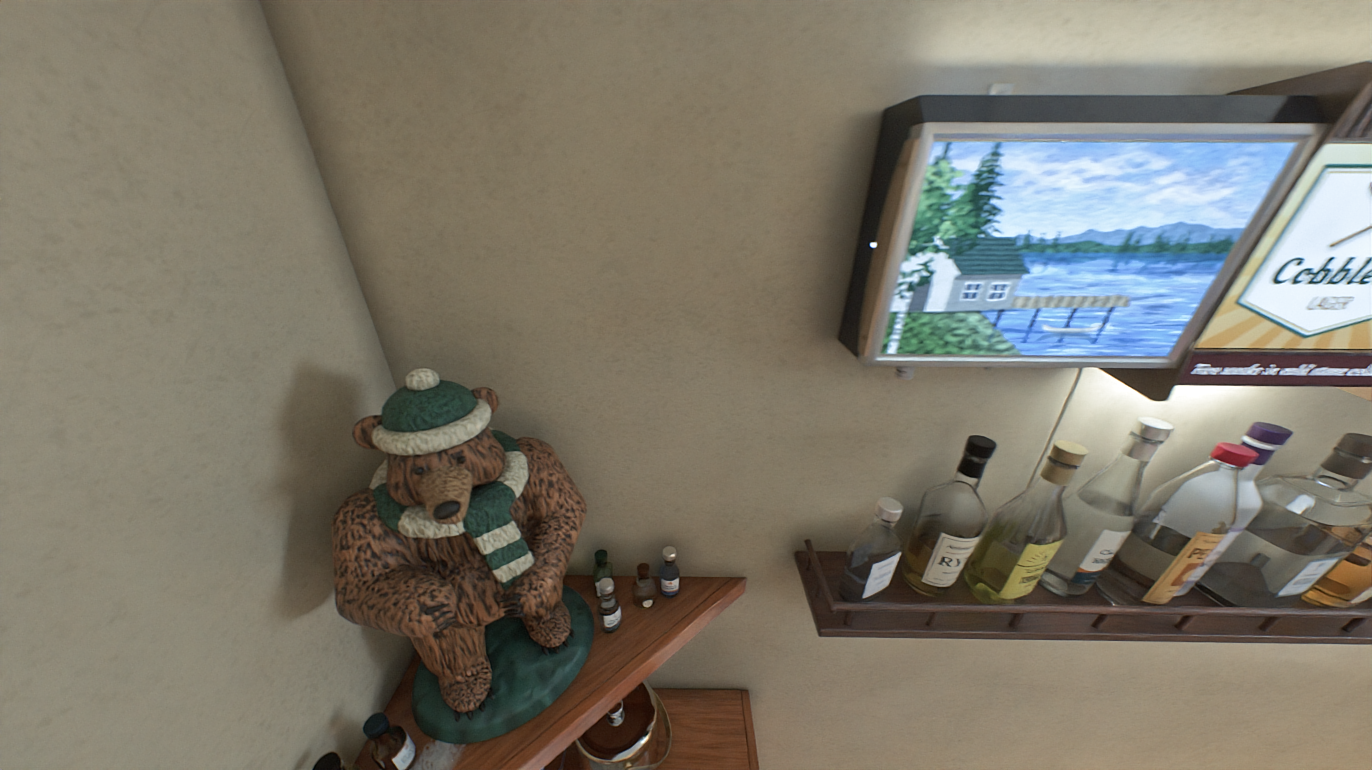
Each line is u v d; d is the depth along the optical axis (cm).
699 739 88.1
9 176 25.5
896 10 40.2
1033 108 36.6
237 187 38.6
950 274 42.6
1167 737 105.3
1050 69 42.2
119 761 30.8
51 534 27.4
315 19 41.1
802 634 87.0
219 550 37.4
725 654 90.8
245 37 39.2
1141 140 36.9
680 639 69.5
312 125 45.3
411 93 43.8
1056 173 38.2
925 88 43.0
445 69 42.8
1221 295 42.9
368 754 54.0
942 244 41.3
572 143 45.8
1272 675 91.9
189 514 35.1
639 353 57.5
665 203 48.5
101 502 29.7
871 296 44.9
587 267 52.0
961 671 92.7
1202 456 64.4
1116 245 41.1
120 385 30.7
